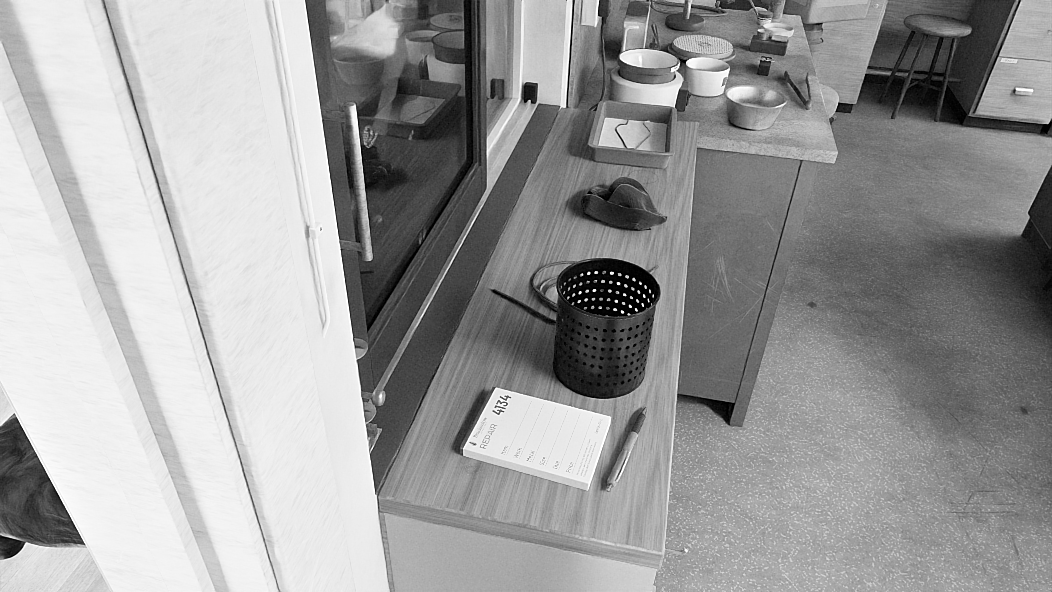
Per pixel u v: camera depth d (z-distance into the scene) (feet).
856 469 6.852
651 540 2.460
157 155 1.163
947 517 6.446
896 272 9.506
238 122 1.322
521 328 3.337
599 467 2.704
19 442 2.720
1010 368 8.060
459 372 3.091
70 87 1.091
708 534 6.235
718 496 6.557
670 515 6.379
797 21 8.073
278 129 1.563
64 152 1.166
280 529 1.746
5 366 1.533
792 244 5.977
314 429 1.851
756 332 6.548
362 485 2.425
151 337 1.380
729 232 6.044
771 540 6.206
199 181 1.237
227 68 1.266
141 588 1.989
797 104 6.147
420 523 2.610
